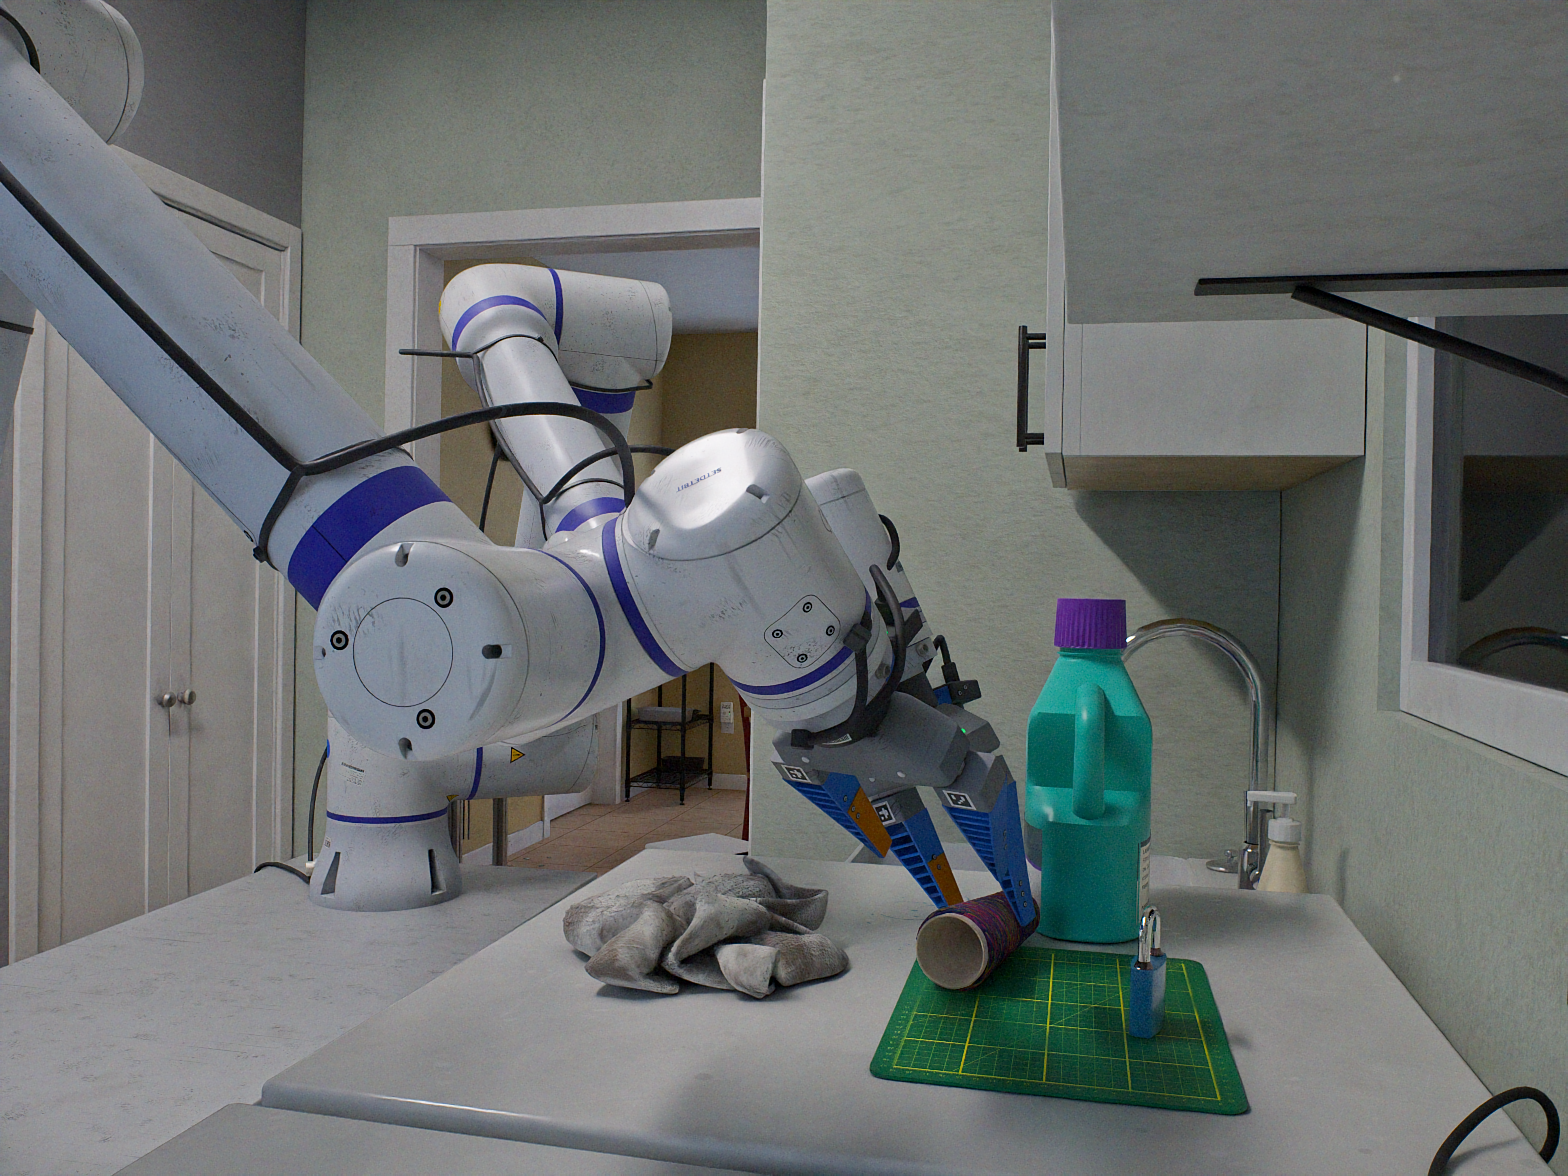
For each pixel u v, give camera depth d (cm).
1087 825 105.5
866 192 201.3
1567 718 81.4
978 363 197.5
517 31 296.8
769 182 205.0
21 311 85.9
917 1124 70.0
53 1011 123.2
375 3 305.3
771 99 204.8
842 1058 79.5
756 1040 82.3
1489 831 90.2
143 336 61.8
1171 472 157.6
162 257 63.3
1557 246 50.9
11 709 227.0
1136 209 47.4
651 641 70.2
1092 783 105.5
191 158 270.8
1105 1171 64.6
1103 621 115.4
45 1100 102.6
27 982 131.5
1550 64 33.3
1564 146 39.4
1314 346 133.5
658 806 703.3
